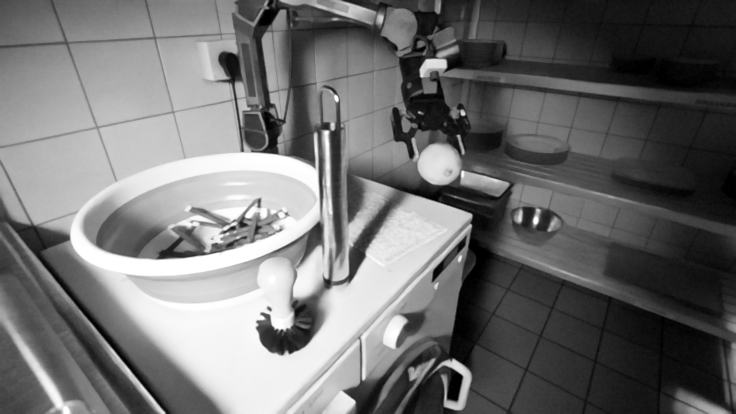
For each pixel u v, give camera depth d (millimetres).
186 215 694
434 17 1374
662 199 1352
